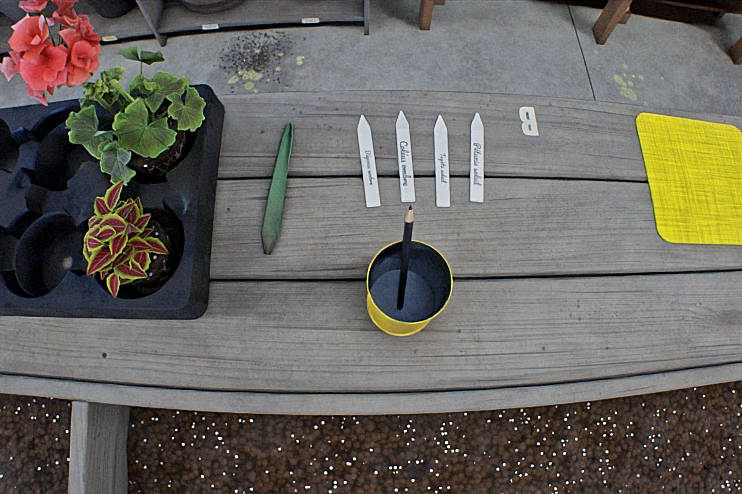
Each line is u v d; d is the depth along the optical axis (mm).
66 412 507
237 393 466
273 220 528
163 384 475
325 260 521
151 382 475
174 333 491
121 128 402
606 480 543
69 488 425
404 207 541
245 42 1686
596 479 547
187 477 528
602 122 586
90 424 455
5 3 1418
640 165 569
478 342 499
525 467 549
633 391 473
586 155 570
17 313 456
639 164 570
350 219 535
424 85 1643
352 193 544
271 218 529
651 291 520
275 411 461
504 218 541
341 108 577
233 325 497
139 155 472
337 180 549
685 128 589
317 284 513
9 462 482
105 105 397
